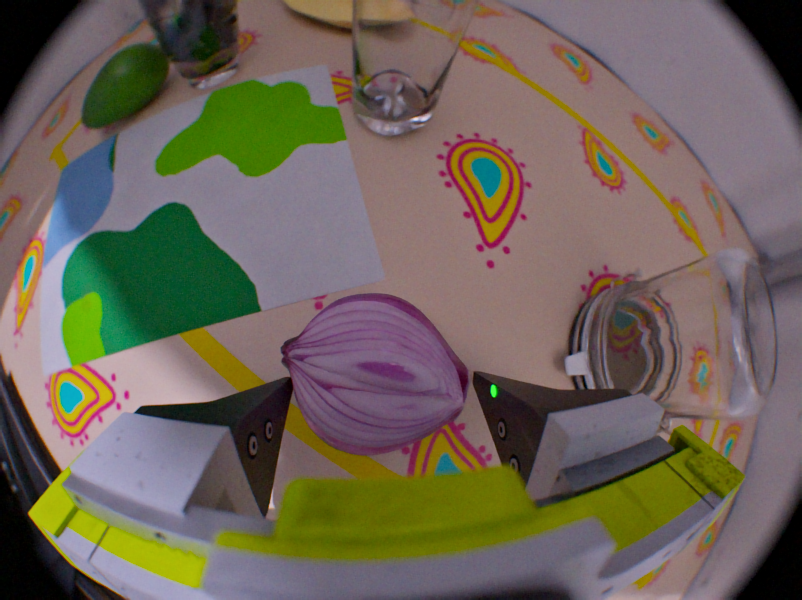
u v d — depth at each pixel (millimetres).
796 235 199
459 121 216
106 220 157
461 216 196
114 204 160
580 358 169
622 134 258
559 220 209
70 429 121
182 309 157
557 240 205
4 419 78
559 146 229
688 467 51
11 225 130
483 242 195
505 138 219
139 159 170
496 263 193
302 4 232
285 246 174
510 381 109
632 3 184
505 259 195
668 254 229
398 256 184
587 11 239
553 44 285
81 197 155
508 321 186
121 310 149
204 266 164
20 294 126
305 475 150
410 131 206
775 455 159
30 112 132
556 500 58
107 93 127
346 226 182
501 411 100
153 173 170
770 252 275
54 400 122
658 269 221
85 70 180
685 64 198
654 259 223
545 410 76
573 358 169
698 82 204
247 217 174
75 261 146
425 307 180
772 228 243
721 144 249
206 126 184
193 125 183
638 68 265
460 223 195
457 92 224
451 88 224
